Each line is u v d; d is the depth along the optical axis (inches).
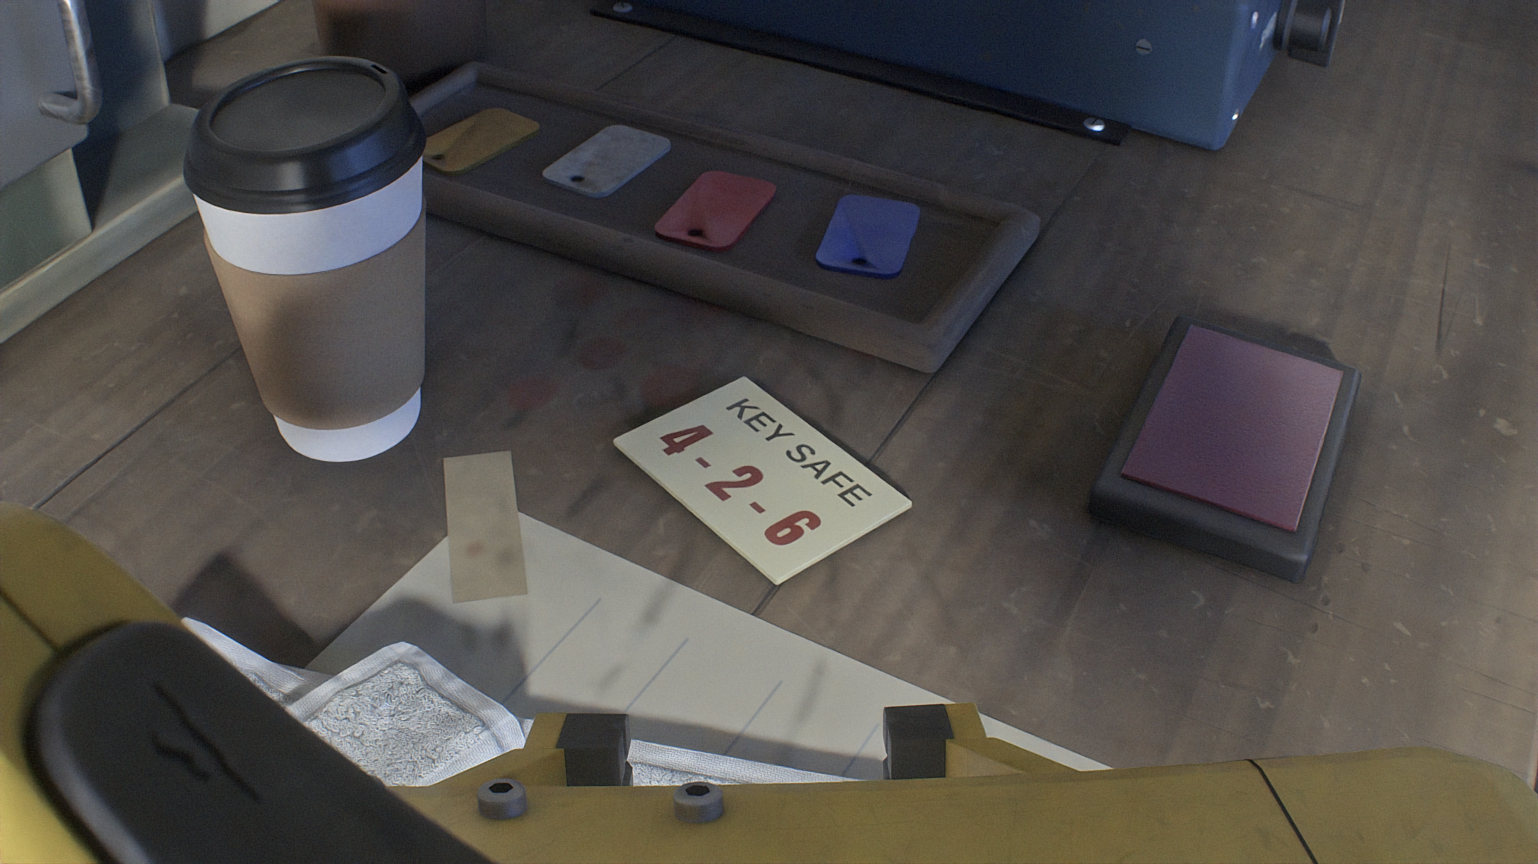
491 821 6.80
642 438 17.22
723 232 20.47
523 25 26.73
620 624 15.09
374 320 15.53
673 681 14.51
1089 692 14.52
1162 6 22.43
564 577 15.60
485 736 12.93
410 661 13.95
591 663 14.66
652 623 15.12
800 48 25.78
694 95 24.52
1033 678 14.66
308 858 2.70
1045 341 19.21
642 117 23.02
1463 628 15.22
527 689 14.36
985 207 21.01
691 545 16.06
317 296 14.95
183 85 24.81
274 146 14.33
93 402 17.72
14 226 18.19
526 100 23.77
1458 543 16.30
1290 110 24.97
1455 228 22.02
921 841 6.54
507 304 19.57
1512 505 16.84
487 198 20.81
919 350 18.39
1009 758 8.15
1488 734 14.04
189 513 16.19
